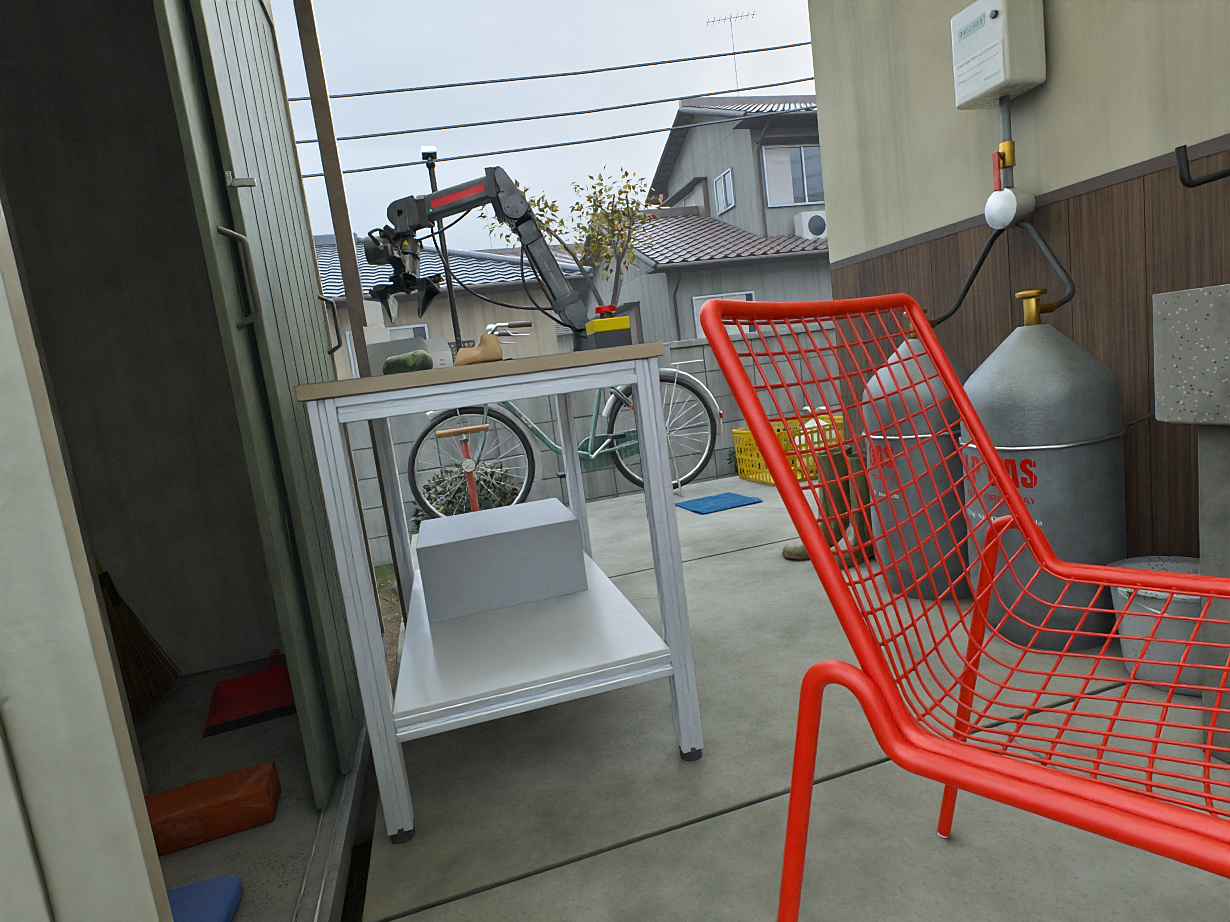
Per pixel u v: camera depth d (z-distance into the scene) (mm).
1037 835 981
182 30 1074
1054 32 1593
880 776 1157
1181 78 1356
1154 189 1436
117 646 1663
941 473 1788
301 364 1455
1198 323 971
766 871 979
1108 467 1424
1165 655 1279
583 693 1202
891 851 986
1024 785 440
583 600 1554
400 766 1130
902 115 2103
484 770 1330
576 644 1306
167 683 1785
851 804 1097
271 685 1750
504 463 4659
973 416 841
